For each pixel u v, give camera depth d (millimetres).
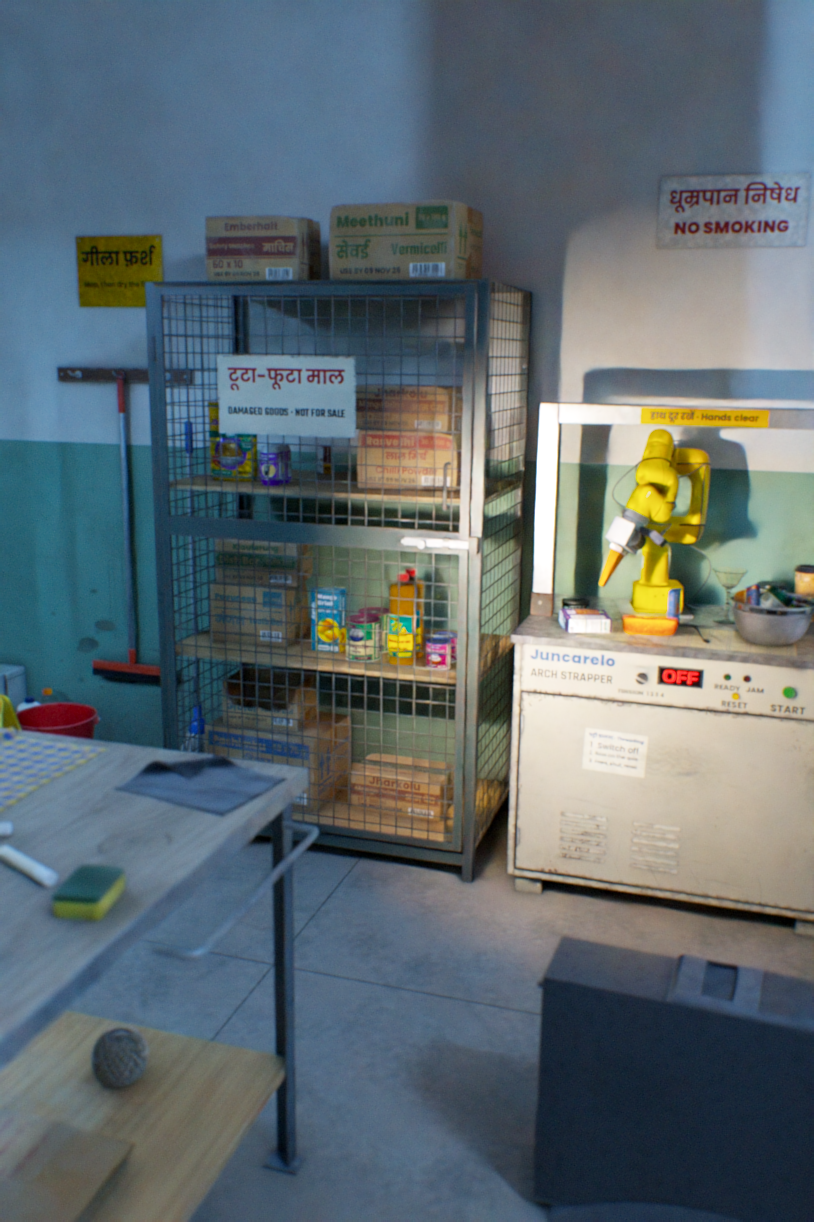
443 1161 2138
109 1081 1983
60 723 4032
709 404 3354
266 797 1843
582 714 3029
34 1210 1653
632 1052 1885
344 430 3075
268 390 3117
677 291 3312
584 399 3463
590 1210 1966
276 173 3605
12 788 1858
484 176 3410
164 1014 2601
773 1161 1836
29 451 4113
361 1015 2608
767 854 2957
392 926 3017
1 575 4271
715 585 3463
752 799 2938
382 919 3054
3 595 4288
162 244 3778
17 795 1832
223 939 2938
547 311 3439
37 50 3764
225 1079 2032
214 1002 2652
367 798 3518
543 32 3271
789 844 2934
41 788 1868
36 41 3758
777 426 2962
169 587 3353
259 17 3513
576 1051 1923
